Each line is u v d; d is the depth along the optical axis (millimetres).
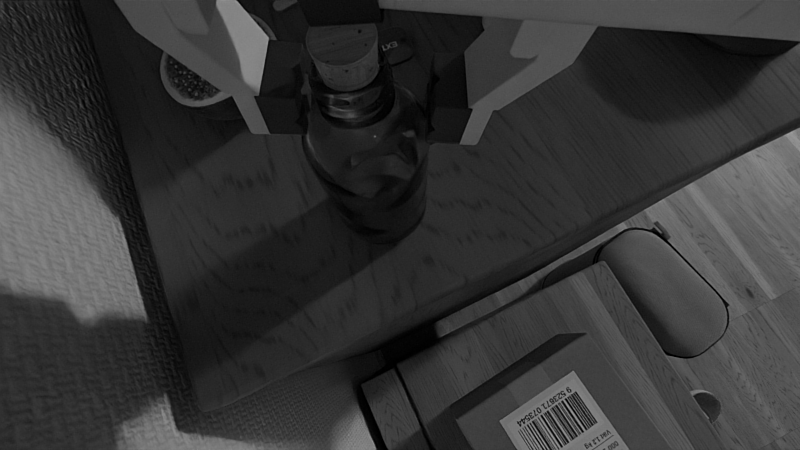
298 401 299
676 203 1015
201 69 75
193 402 175
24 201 135
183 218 175
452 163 177
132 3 61
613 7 54
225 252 169
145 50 202
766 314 929
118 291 160
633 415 387
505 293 969
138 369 151
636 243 649
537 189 171
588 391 395
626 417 387
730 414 873
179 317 162
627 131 177
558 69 74
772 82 181
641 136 176
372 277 163
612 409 389
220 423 187
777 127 175
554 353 408
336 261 166
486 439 386
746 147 174
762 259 966
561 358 405
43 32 193
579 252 990
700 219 1001
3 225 123
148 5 61
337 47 74
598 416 387
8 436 98
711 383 892
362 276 164
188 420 166
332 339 157
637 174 171
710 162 172
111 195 186
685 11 54
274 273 166
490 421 391
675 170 171
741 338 917
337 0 52
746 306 936
